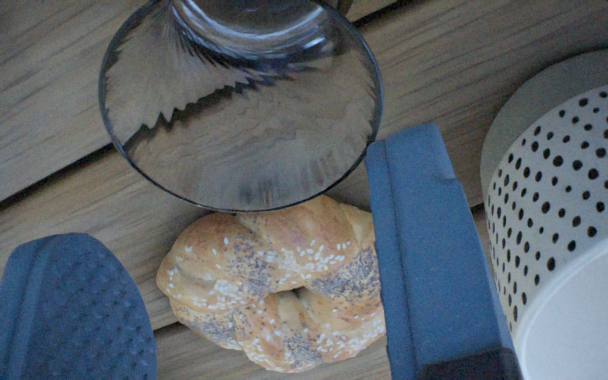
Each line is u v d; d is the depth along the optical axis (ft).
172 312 1.082
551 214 0.660
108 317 0.453
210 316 0.968
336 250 0.886
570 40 0.800
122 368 0.455
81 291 0.434
